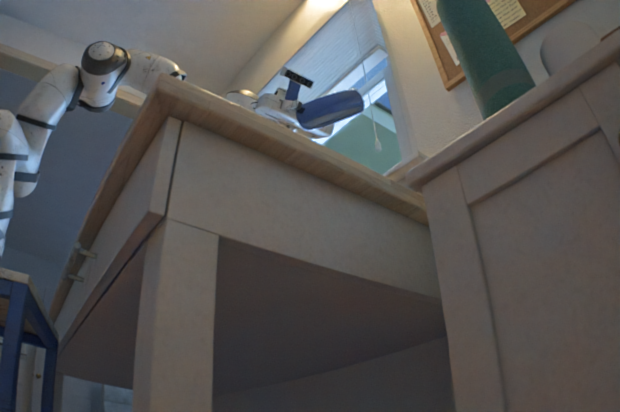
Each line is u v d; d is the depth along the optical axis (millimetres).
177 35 2244
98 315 683
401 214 675
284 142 525
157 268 388
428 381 858
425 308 678
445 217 471
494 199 432
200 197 446
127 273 524
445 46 1115
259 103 978
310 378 1169
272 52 2189
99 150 3047
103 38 2181
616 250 302
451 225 461
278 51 2125
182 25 2188
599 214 325
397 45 1320
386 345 881
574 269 333
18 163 773
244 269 517
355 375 1037
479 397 361
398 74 1272
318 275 539
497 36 538
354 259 557
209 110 469
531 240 381
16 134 739
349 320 708
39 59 1929
